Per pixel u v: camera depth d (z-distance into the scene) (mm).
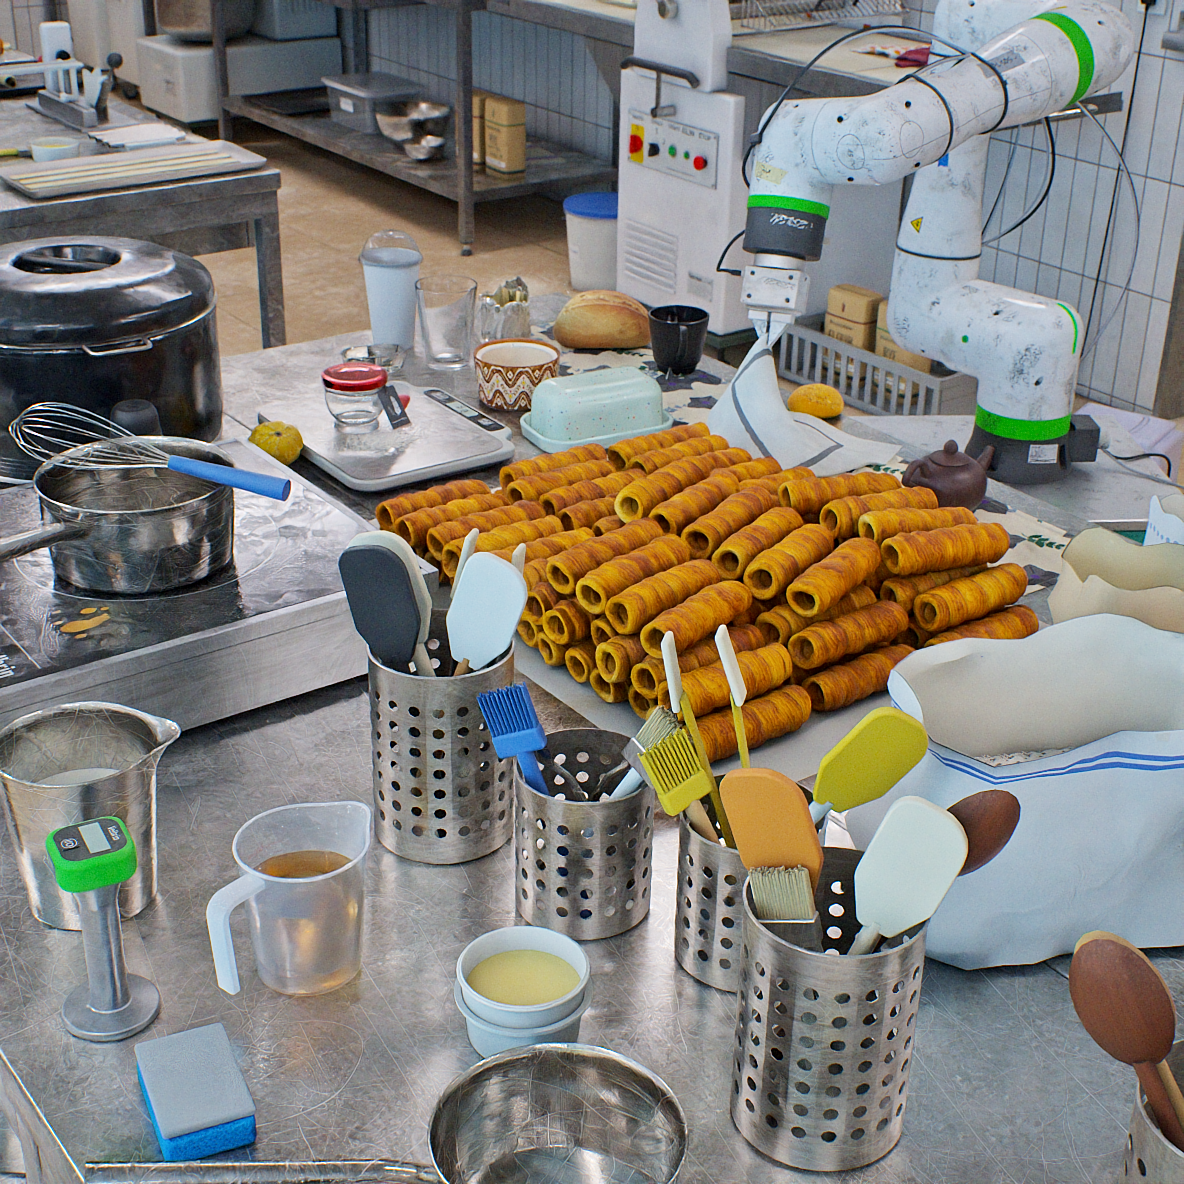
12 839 1396
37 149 3640
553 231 6465
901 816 1113
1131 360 4863
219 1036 1254
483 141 6288
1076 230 4903
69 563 1704
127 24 8045
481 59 7025
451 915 1440
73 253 2275
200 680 1654
